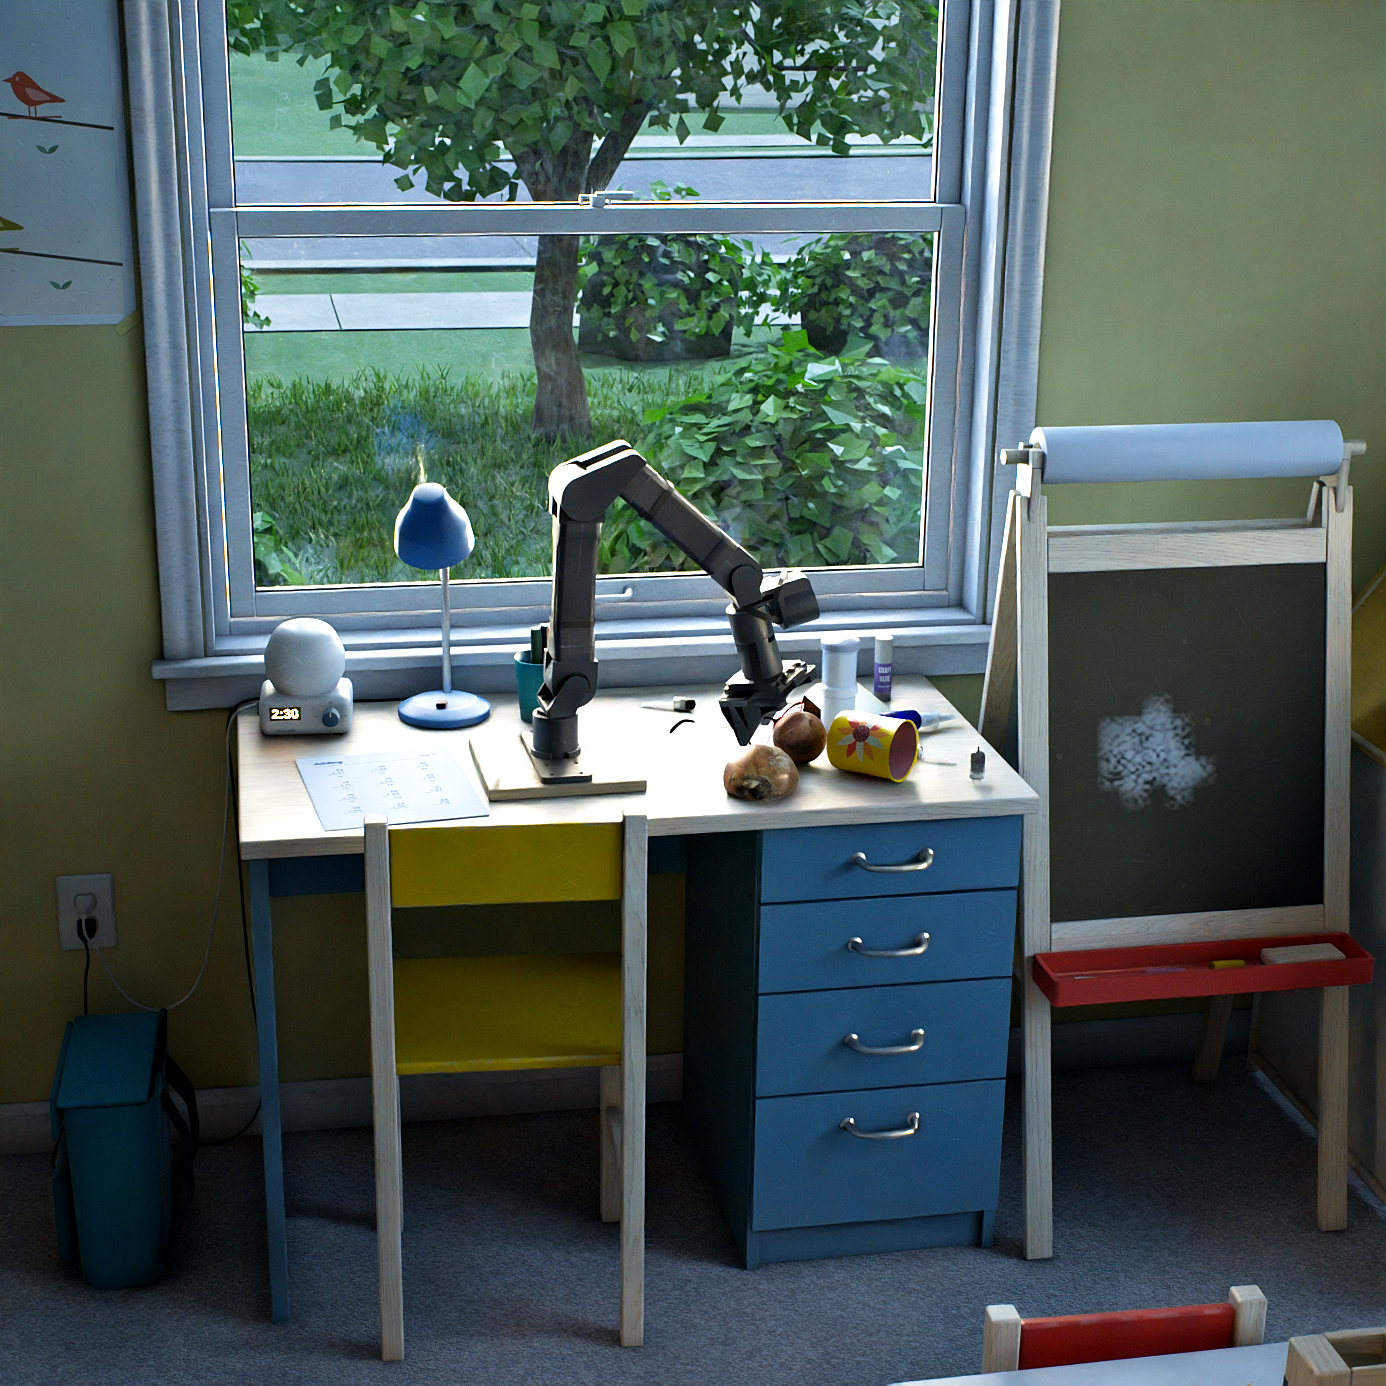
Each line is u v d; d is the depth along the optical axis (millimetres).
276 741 3250
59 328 3205
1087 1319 2246
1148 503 3607
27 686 3356
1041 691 3221
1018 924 3800
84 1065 3203
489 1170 3544
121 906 3490
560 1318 3163
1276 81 3431
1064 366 3508
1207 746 3283
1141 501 3603
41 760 3395
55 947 3490
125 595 3341
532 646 3322
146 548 3326
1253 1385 2192
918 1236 3336
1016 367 3484
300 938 3562
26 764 3392
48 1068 3550
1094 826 3263
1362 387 3615
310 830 2925
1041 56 3337
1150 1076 3872
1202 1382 2195
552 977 3213
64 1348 3079
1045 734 3229
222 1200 3448
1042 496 3190
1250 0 3385
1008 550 3254
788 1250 3301
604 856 2876
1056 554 3203
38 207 3148
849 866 3092
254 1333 3119
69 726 3386
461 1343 3103
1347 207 3515
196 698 3397
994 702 3382
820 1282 3258
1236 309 3533
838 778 3137
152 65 3111
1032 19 3322
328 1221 3395
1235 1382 2196
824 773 3155
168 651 3363
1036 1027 3276
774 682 3143
